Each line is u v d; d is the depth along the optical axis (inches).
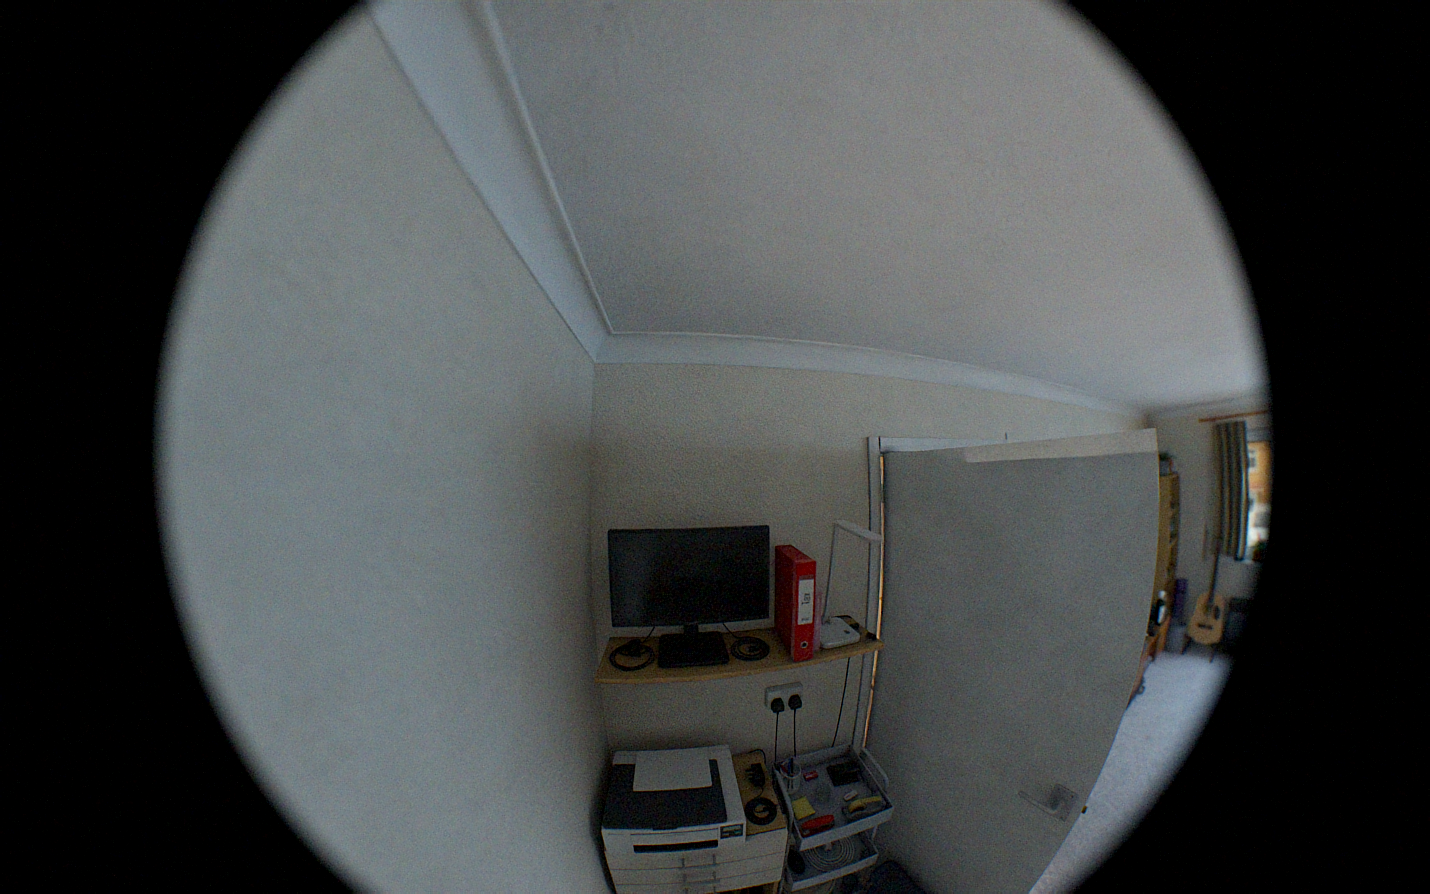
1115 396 51.69
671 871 20.59
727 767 29.61
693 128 12.08
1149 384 38.09
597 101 10.06
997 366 43.68
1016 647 21.71
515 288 17.34
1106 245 12.75
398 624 7.94
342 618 5.63
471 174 10.33
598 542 37.15
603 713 34.60
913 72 7.72
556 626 23.72
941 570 32.34
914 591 35.93
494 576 15.33
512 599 17.06
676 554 33.32
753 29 7.14
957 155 11.35
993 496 26.74
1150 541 11.80
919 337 36.31
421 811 5.61
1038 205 12.49
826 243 20.93
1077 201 10.71
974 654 26.11
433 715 8.37
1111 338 25.64
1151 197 6.95
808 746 38.26
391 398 8.50
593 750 27.89
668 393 39.93
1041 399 51.46
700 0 5.98
